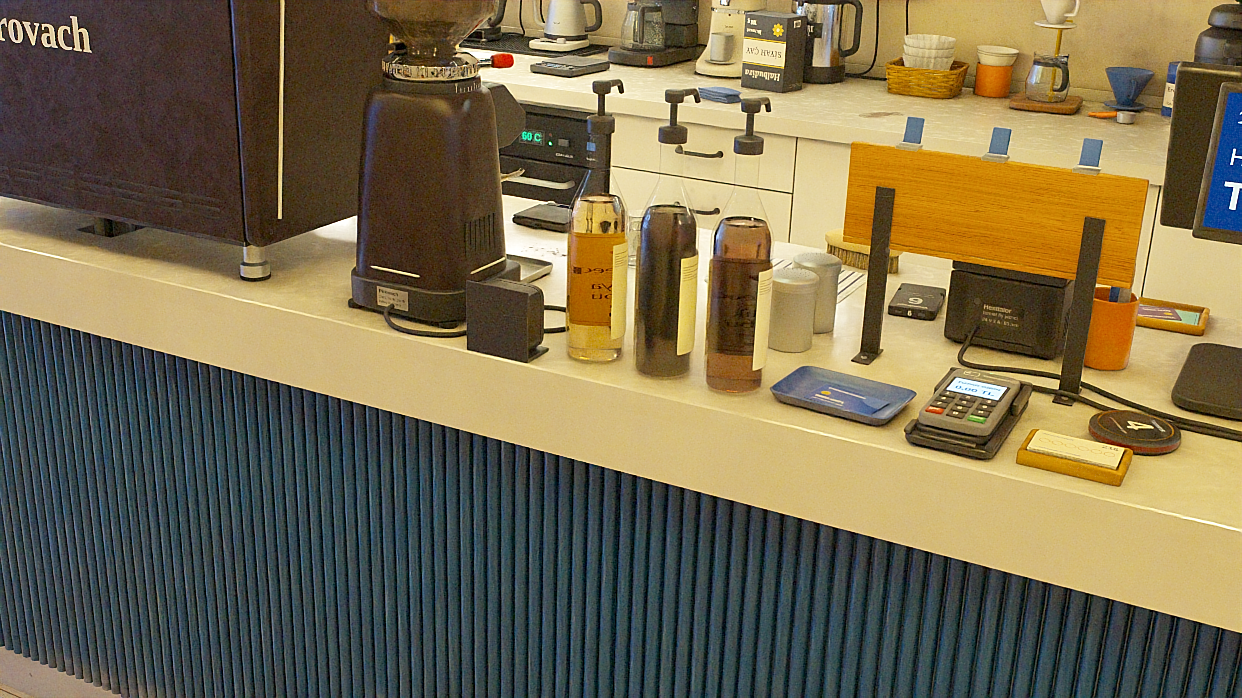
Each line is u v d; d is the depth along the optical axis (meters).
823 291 1.819
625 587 1.781
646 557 1.756
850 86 3.694
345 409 1.921
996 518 1.464
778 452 1.566
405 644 2.004
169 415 2.108
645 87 3.577
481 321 1.715
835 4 3.651
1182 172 1.707
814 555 1.638
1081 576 1.438
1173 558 1.387
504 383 1.723
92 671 2.387
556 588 1.847
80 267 2.033
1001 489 1.452
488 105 1.804
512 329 1.696
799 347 1.767
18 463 2.316
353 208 2.037
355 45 1.971
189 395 2.074
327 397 1.941
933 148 3.101
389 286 1.823
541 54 4.001
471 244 1.811
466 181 1.782
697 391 1.635
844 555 1.613
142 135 1.915
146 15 1.846
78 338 2.150
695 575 1.733
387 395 1.821
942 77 3.534
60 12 1.920
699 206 3.446
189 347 1.973
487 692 1.965
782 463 1.568
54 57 1.952
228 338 1.930
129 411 2.138
